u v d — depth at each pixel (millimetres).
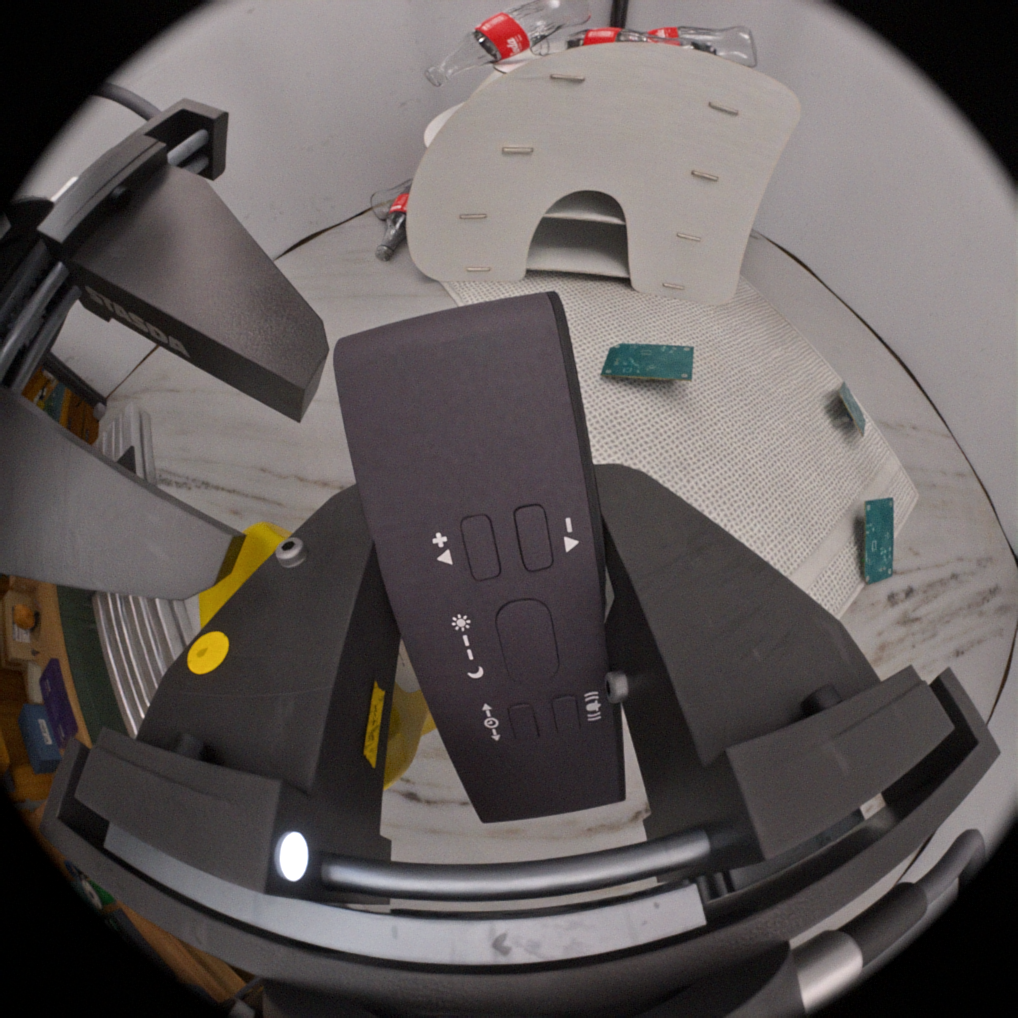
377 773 51
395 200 399
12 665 345
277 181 354
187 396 358
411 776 235
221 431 337
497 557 71
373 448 67
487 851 213
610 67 160
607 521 73
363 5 167
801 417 341
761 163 210
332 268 425
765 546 293
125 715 193
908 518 303
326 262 432
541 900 195
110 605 229
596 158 246
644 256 346
